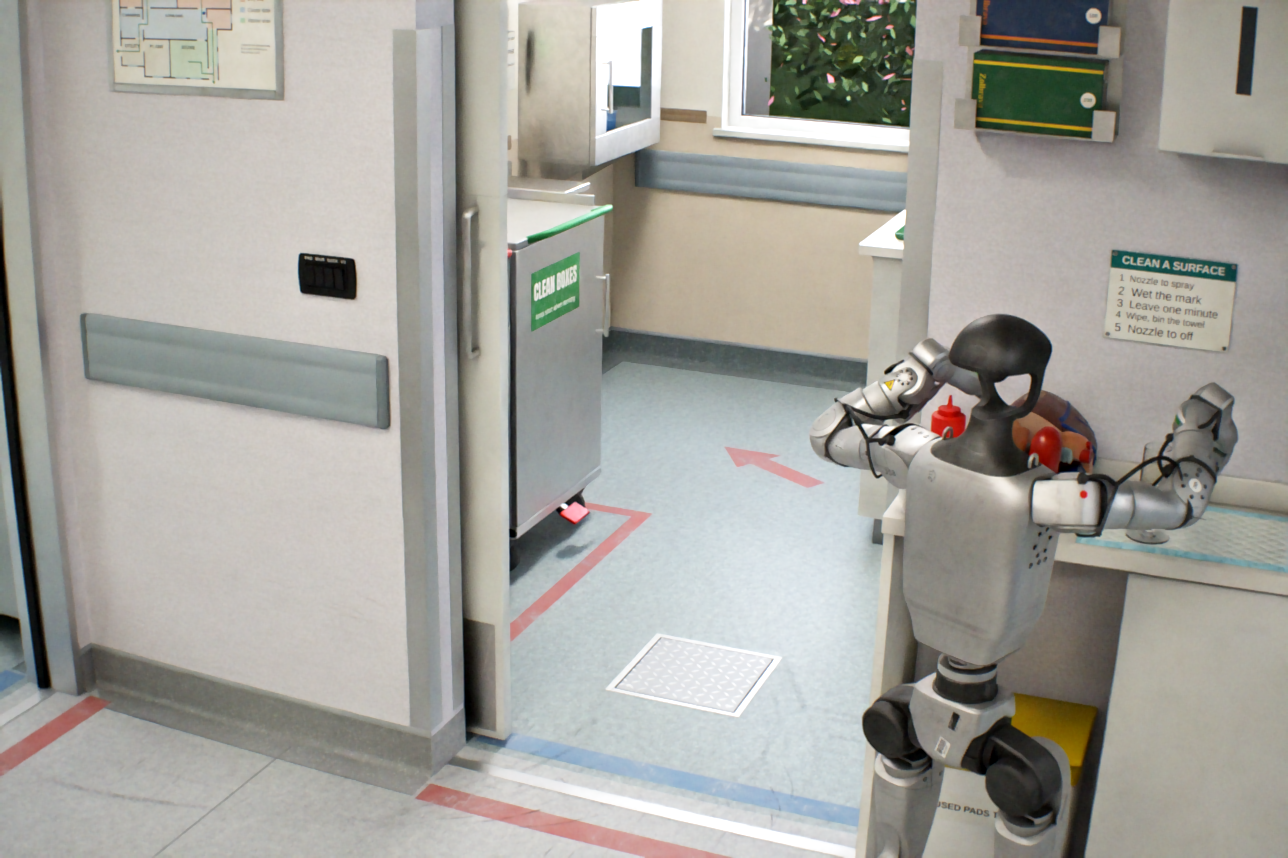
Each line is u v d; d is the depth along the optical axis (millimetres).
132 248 3433
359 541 3398
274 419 3400
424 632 3393
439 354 3287
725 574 4563
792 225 6212
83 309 3536
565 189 5245
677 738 3676
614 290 6583
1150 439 2684
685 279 6448
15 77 3341
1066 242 2654
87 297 3522
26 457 3623
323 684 3548
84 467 3664
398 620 3414
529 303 4318
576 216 4533
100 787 3387
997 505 2128
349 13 3069
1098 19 2463
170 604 3670
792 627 4239
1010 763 2231
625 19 5608
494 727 3631
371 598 3427
